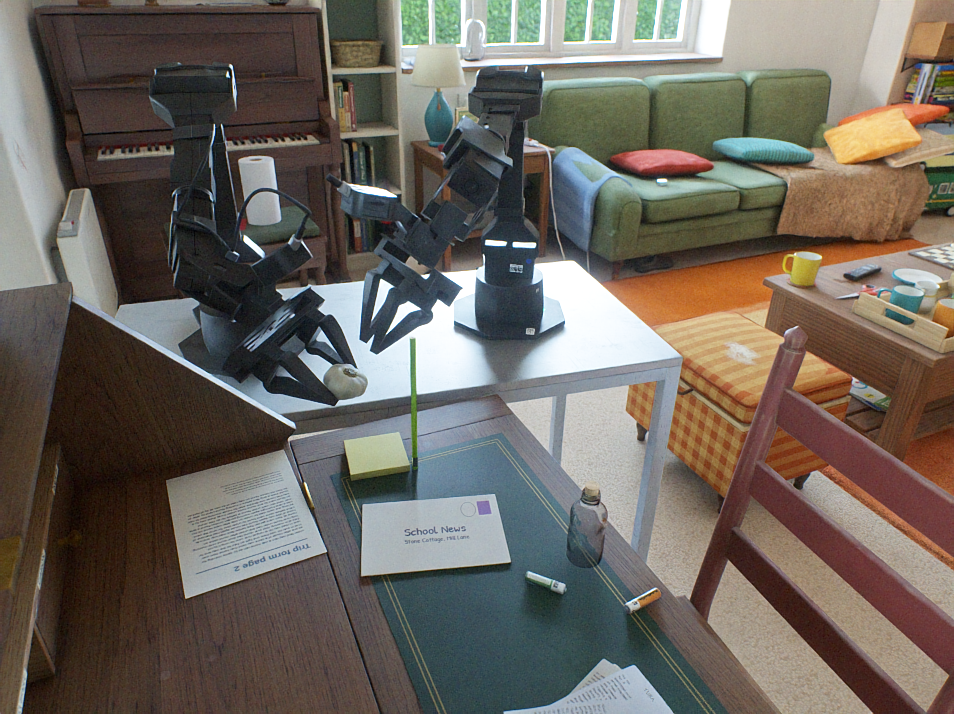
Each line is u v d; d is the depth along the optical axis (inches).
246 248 42.02
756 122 163.61
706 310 123.21
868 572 31.92
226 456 35.58
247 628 26.17
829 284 88.67
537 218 153.77
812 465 76.47
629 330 48.37
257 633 25.98
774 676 58.45
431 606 27.17
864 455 31.73
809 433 34.69
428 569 28.77
